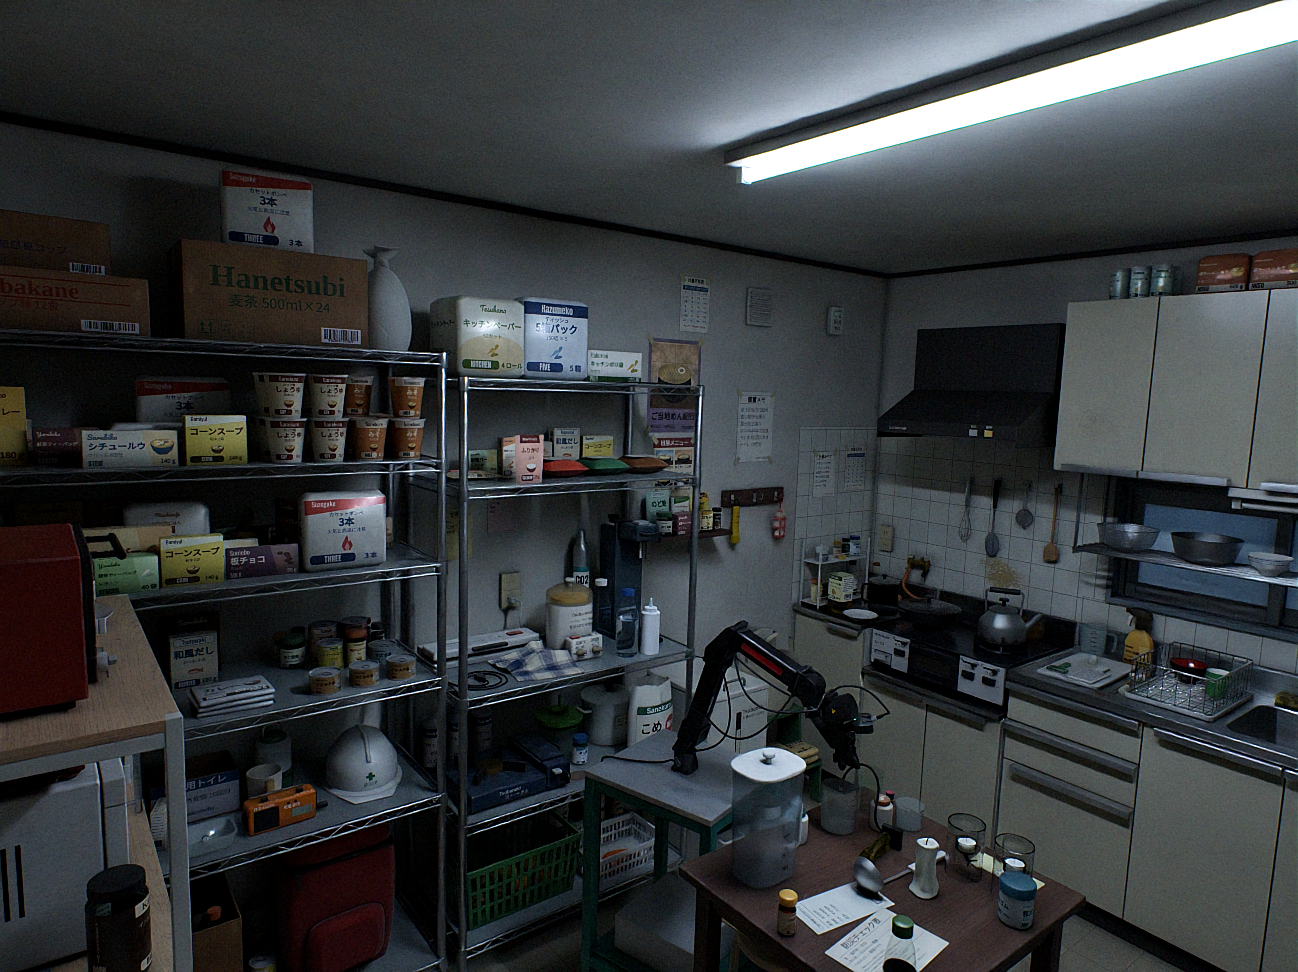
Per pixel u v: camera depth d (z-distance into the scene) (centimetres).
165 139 203.9
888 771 337.6
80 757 103.9
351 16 131.7
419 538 260.0
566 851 270.1
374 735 231.9
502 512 276.9
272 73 157.4
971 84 147.4
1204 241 283.3
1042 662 302.1
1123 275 284.3
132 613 157.3
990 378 314.7
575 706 305.0
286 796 207.5
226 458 186.4
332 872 219.3
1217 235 277.7
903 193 234.3
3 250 165.5
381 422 205.3
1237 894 239.8
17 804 112.7
